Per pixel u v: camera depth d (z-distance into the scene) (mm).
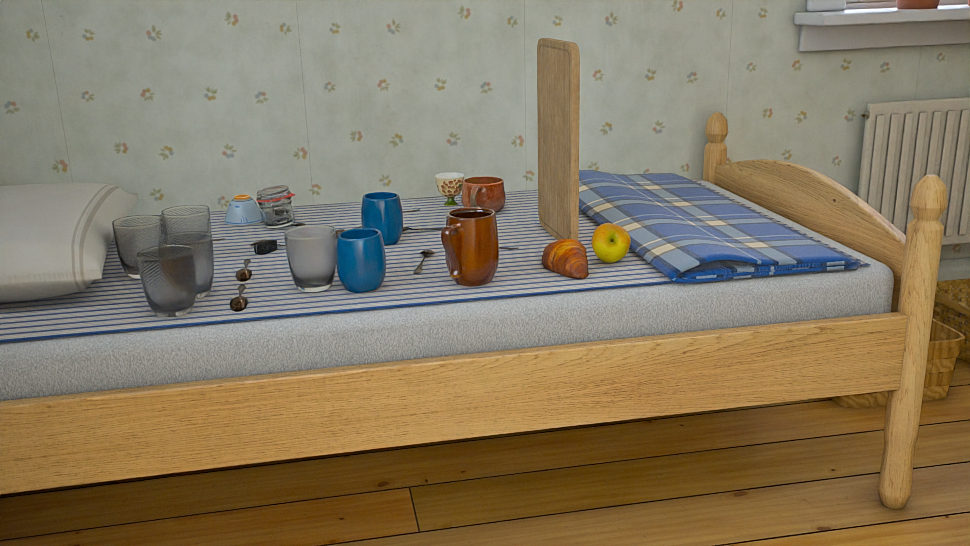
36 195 1716
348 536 1672
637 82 2313
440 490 1813
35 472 1379
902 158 2447
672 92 2339
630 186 2154
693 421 2068
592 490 1800
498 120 2272
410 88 2207
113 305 1505
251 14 2091
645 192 2106
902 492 1698
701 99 2360
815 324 1574
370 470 1895
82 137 2097
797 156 2459
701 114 2371
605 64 2284
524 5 2204
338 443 1462
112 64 2065
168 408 1391
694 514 1713
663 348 1528
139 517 1752
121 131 2109
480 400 1489
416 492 1809
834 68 2407
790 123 2427
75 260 1467
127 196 1930
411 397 1464
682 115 2362
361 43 2156
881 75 2438
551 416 1523
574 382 1513
